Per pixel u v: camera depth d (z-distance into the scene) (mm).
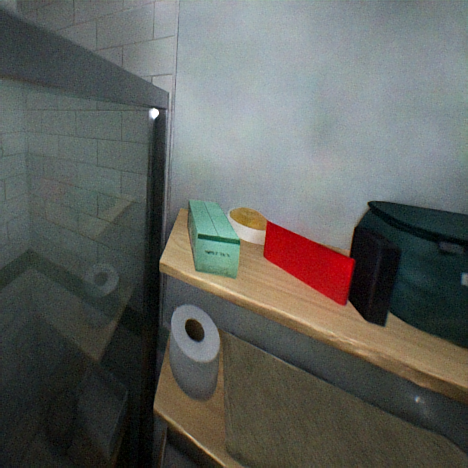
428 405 318
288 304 239
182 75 457
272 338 421
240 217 361
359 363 354
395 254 202
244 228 342
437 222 218
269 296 249
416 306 207
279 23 360
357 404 338
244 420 318
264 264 304
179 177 487
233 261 272
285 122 371
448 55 273
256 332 436
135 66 505
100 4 538
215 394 360
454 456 283
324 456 286
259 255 324
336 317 225
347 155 333
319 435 305
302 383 364
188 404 347
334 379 375
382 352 192
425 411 320
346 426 315
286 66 361
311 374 376
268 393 351
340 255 238
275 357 402
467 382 171
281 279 276
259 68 382
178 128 475
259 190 404
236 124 412
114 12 519
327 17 328
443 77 277
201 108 443
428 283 200
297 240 276
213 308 479
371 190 324
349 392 366
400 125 301
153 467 624
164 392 361
